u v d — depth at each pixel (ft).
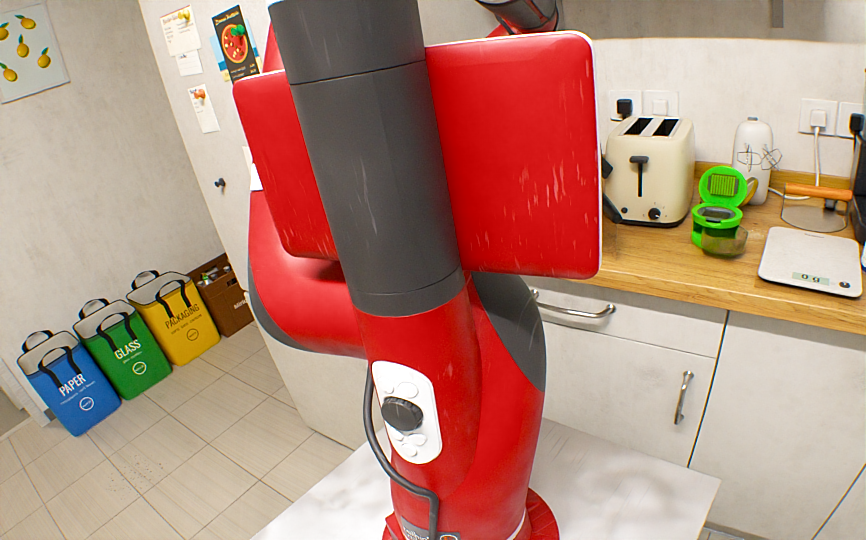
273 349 5.048
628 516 1.755
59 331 6.595
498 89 0.855
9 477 5.499
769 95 3.150
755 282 2.360
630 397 3.283
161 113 7.277
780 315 2.230
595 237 0.954
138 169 7.191
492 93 0.864
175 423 6.285
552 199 0.934
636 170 2.944
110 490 5.241
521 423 1.299
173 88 3.597
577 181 0.897
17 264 5.933
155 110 7.182
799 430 2.594
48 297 6.387
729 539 3.680
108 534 4.630
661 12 3.284
